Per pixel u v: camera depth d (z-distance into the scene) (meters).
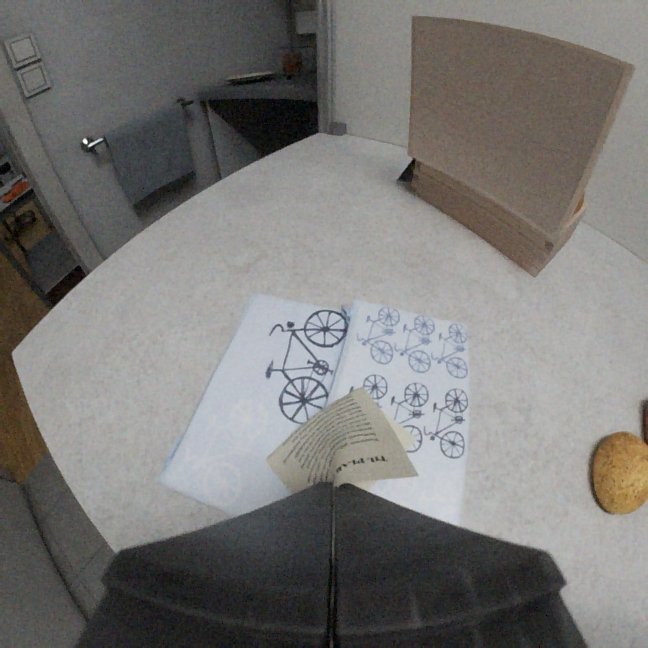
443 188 0.339
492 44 0.146
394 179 0.418
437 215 0.354
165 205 0.982
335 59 0.438
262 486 0.159
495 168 0.239
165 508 0.155
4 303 1.446
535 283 0.279
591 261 0.313
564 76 0.119
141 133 0.671
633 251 0.341
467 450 0.163
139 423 0.192
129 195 0.758
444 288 0.272
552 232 0.222
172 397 0.206
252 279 0.281
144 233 0.347
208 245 0.319
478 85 0.189
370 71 0.430
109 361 0.225
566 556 0.117
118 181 0.761
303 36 0.896
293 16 0.831
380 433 0.123
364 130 0.544
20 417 0.934
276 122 1.154
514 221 0.274
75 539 0.660
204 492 0.155
